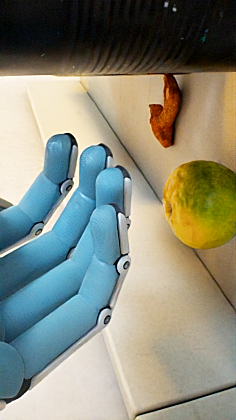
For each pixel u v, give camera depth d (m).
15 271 0.149
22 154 0.494
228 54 0.159
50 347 0.118
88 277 0.133
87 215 0.161
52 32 0.128
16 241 0.168
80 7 0.122
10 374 0.104
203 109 0.292
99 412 0.232
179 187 0.241
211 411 0.216
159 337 0.256
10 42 0.128
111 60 0.149
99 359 0.262
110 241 0.124
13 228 0.164
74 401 0.237
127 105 0.459
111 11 0.126
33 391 0.240
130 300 0.280
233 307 0.284
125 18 0.130
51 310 0.139
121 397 0.241
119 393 0.243
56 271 0.147
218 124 0.274
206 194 0.228
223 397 0.223
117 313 0.269
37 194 0.167
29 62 0.141
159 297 0.284
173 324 0.265
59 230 0.164
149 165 0.413
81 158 0.149
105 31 0.132
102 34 0.134
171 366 0.239
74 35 0.131
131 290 0.288
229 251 0.280
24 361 0.113
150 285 0.293
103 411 0.233
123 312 0.270
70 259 0.154
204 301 0.284
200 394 0.225
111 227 0.122
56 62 0.144
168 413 0.214
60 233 0.164
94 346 0.270
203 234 0.234
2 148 0.504
